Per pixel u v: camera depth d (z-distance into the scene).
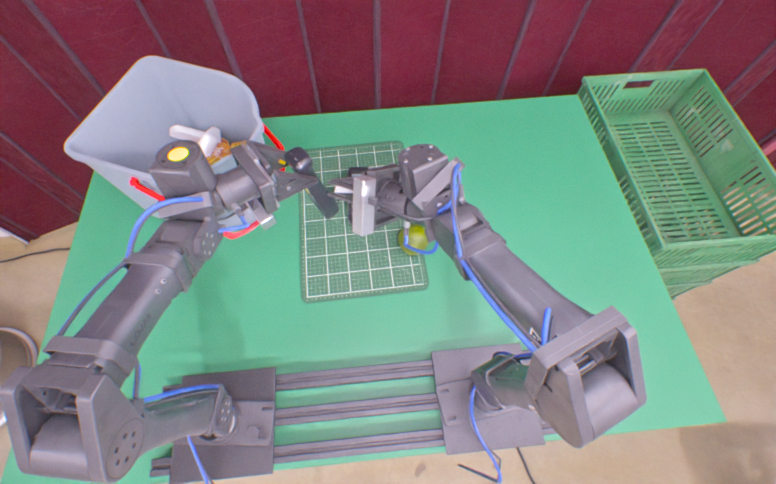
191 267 0.514
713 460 1.504
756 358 1.677
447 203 0.550
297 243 0.948
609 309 0.376
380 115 1.139
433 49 1.264
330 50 1.214
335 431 0.759
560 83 1.434
